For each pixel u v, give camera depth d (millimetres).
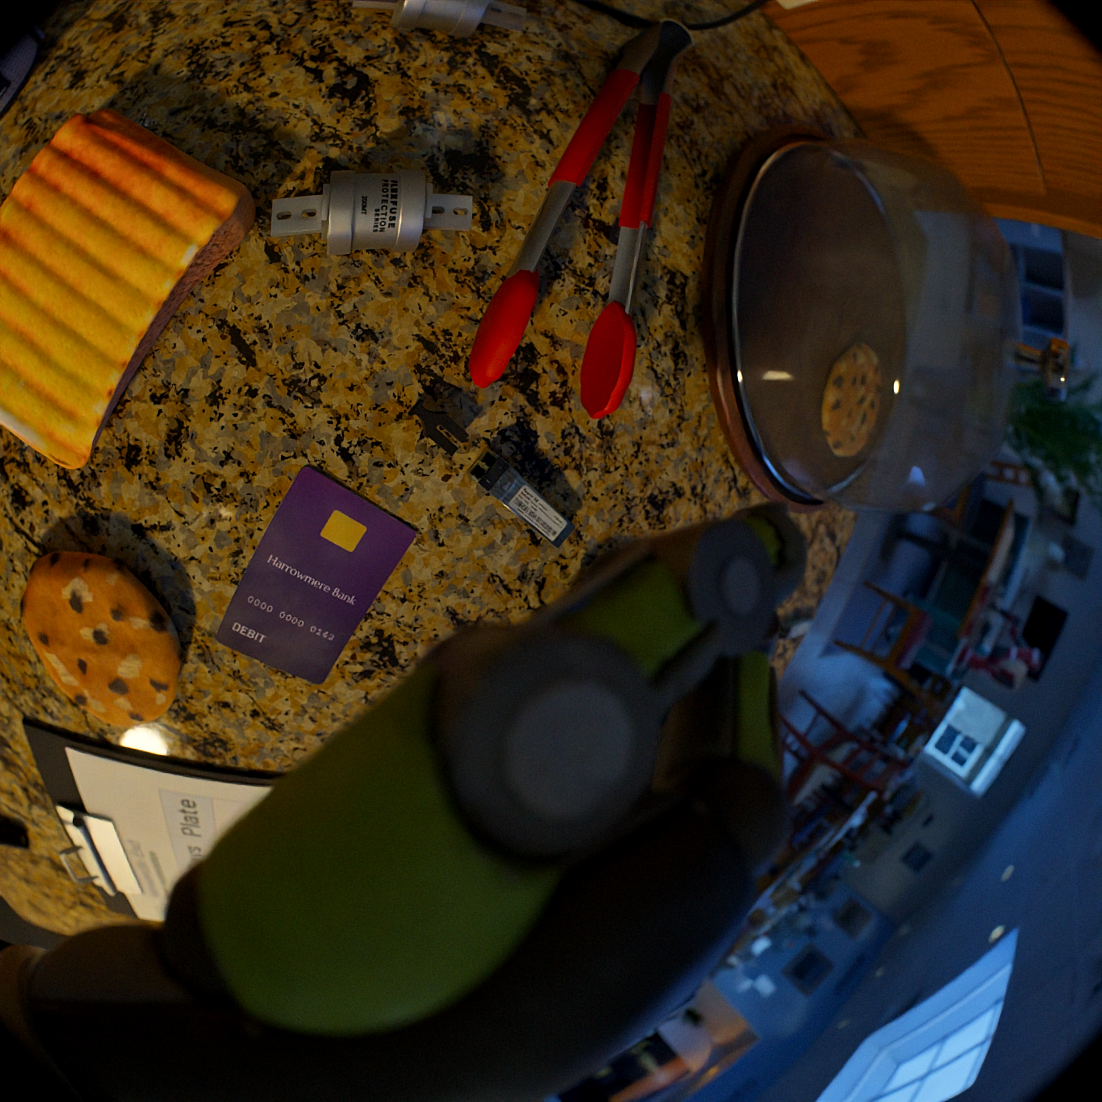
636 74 113
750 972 3547
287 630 165
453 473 177
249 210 95
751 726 56
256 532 147
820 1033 2442
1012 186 136
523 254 137
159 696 131
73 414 81
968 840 3792
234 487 137
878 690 4045
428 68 101
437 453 171
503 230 146
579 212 155
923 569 3232
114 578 112
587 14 106
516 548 205
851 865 5306
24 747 102
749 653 70
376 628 186
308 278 122
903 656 2056
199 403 120
